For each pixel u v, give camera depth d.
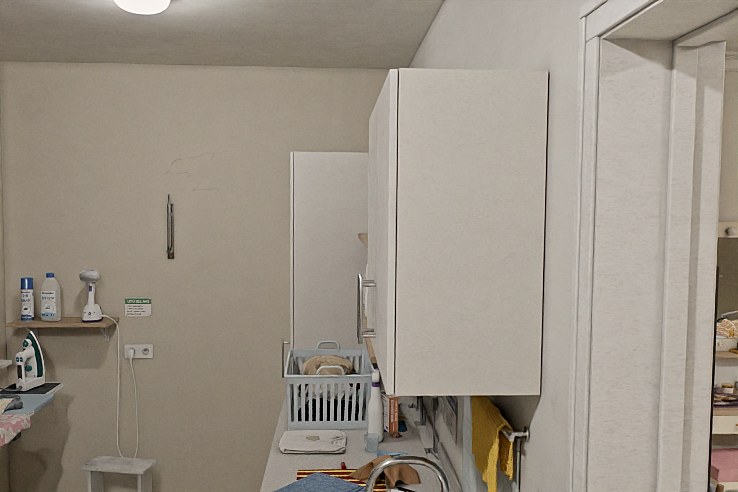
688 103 1.095
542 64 1.404
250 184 3.963
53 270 3.933
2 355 3.897
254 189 3.966
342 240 3.416
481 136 1.353
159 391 4.010
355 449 2.686
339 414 2.918
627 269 1.119
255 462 4.068
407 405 3.291
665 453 1.130
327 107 3.959
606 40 1.094
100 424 4.004
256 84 3.929
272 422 4.058
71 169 3.903
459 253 1.365
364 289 3.284
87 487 4.023
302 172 3.384
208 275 3.983
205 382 4.021
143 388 4.004
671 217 1.105
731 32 1.047
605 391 1.130
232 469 4.063
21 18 2.960
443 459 2.513
